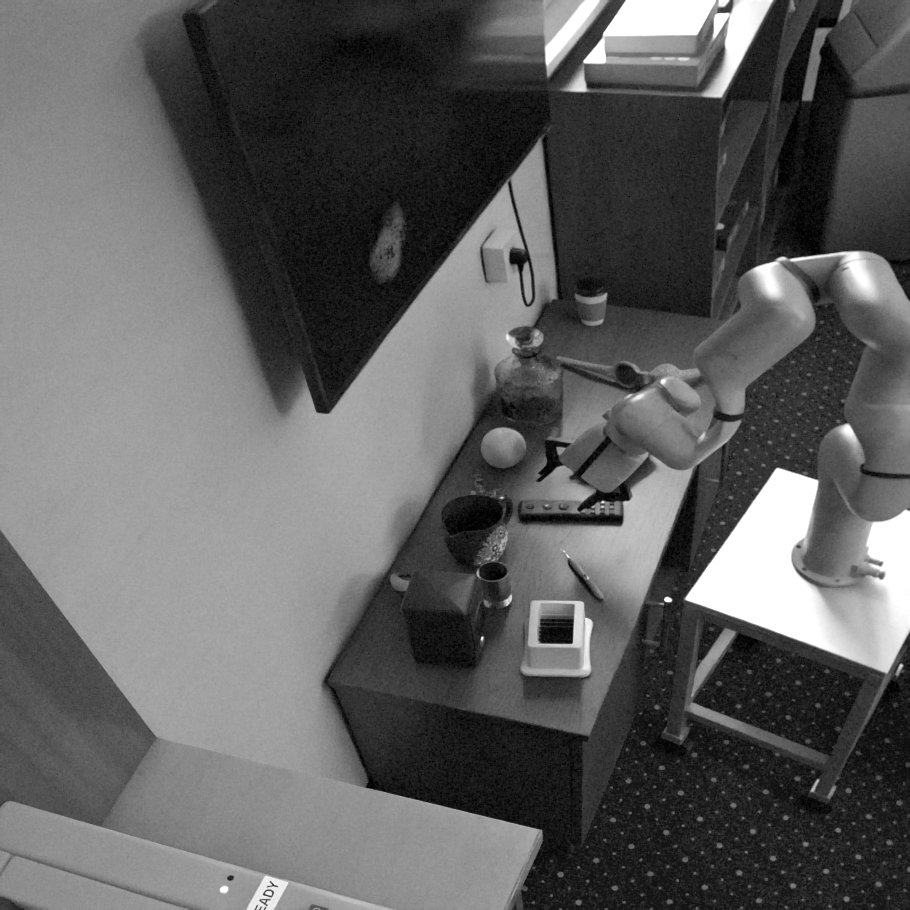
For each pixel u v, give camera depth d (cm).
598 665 160.8
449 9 112.3
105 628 112.8
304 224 102.9
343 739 186.7
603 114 167.7
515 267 175.5
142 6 79.3
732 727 189.2
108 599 111.5
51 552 100.3
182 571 122.6
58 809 112.3
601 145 174.5
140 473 108.5
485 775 183.3
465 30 118.1
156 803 121.4
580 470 157.7
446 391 177.1
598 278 207.6
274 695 156.0
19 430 89.8
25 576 95.0
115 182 86.6
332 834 115.3
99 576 108.6
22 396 88.4
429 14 108.5
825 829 196.5
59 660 104.0
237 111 85.0
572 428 188.3
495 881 109.0
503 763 176.2
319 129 97.9
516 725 159.8
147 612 119.0
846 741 171.1
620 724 193.8
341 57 95.9
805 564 160.5
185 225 98.2
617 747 200.3
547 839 200.6
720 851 198.6
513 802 189.9
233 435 121.9
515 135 145.3
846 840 194.5
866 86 231.1
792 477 171.8
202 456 117.7
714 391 126.1
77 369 93.4
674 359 194.3
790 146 285.0
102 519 105.6
